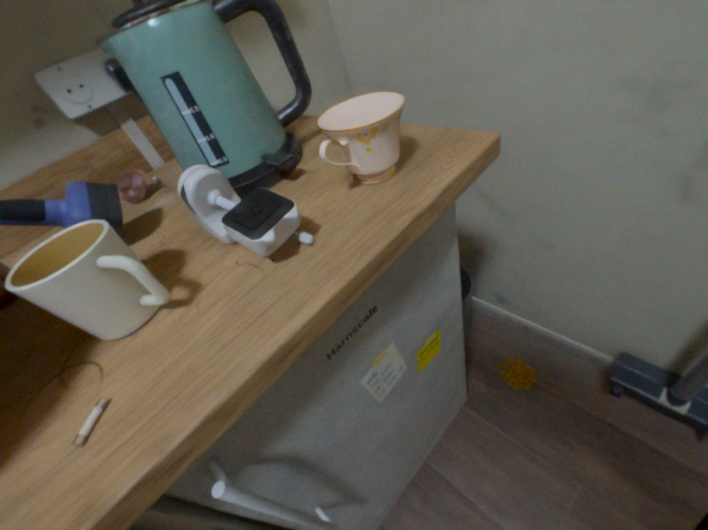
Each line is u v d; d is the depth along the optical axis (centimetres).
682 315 68.0
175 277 34.8
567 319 92.2
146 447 21.4
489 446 88.2
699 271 60.1
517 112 64.1
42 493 21.0
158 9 31.6
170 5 32.2
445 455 89.6
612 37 47.5
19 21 46.0
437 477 86.5
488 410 94.7
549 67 55.4
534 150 66.8
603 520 71.7
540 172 69.1
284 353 25.2
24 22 46.4
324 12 77.7
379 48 75.9
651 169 55.0
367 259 28.6
